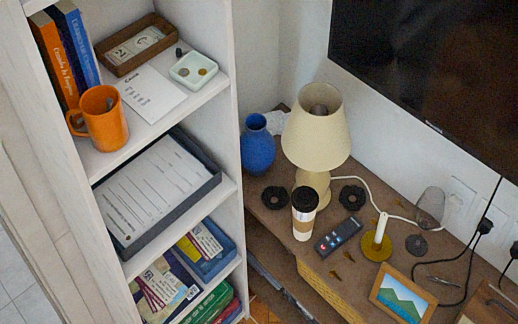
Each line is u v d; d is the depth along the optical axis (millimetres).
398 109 1491
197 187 1397
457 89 1177
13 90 1005
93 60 1005
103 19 1176
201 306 1767
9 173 1188
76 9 923
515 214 1359
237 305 1886
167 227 1337
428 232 1580
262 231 1866
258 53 1706
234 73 1162
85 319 1694
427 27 1154
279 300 1977
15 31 744
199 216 1358
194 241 1713
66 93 996
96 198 1374
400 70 1279
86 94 990
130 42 1219
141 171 1430
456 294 1456
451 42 1126
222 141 1355
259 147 1608
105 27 1191
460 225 1538
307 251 1539
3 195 1206
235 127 1273
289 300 1963
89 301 1683
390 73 1309
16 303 2042
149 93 1121
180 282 1615
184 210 1354
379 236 1488
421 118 1308
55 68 950
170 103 1102
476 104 1159
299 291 1724
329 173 1576
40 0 735
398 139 1554
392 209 1631
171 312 1555
